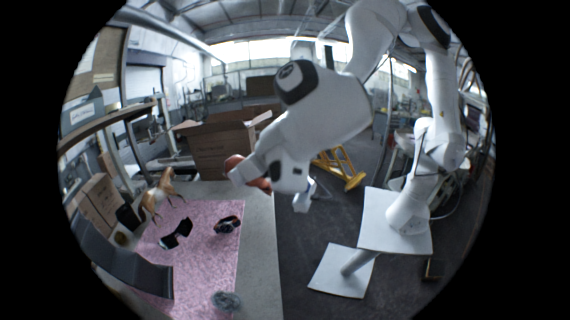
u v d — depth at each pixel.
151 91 2.471
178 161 1.140
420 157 0.256
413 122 2.424
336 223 1.137
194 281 0.171
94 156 0.867
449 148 0.121
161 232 0.283
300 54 5.687
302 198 0.240
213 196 0.470
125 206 0.263
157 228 0.293
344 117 0.145
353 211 1.232
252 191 0.494
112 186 0.508
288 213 1.334
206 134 0.740
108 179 0.476
